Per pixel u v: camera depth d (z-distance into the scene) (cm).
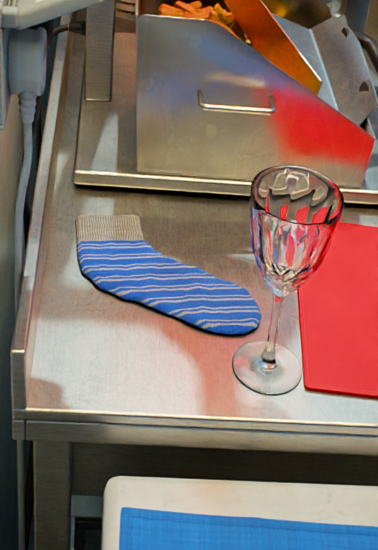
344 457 93.8
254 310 92.2
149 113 101.7
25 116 75.9
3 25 68.3
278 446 84.4
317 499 82.0
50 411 81.0
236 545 77.4
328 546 78.2
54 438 82.8
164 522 78.4
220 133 103.4
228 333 90.1
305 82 104.8
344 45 120.0
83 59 129.4
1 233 110.1
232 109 98.4
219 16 122.7
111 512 79.0
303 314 93.2
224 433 83.2
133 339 88.7
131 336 88.9
